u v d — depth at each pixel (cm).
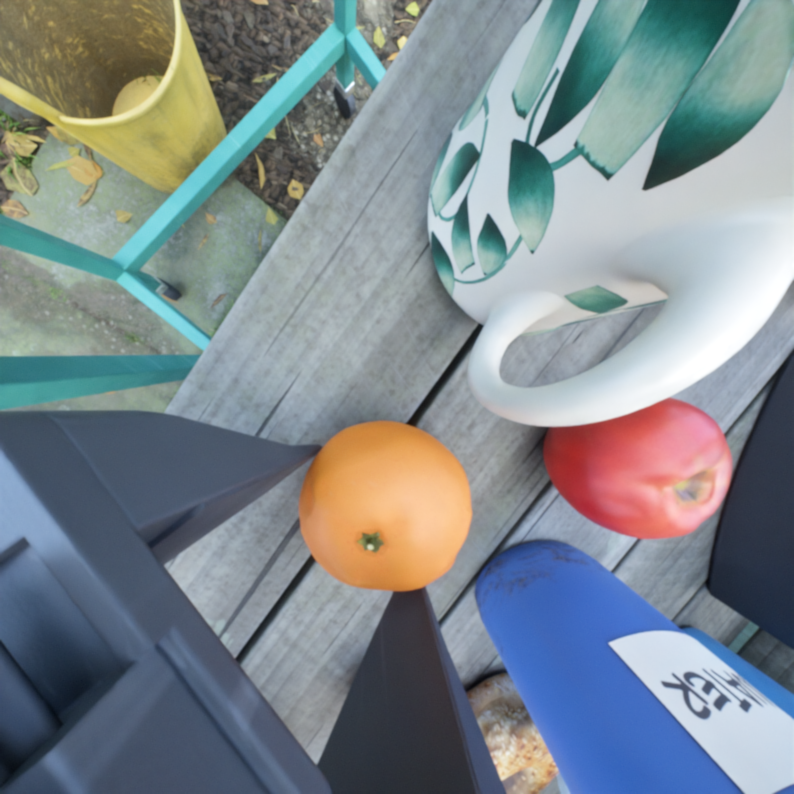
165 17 52.8
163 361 38.8
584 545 16.0
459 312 11.4
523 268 6.8
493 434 13.1
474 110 6.8
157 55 60.9
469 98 9.7
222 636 12.6
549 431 12.0
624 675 8.7
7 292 68.1
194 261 74.6
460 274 8.8
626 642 9.4
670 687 8.2
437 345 11.5
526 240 6.1
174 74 44.6
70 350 73.4
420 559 7.7
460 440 12.8
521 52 5.1
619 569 17.3
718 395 15.5
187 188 54.5
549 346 12.6
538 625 10.8
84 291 71.2
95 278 71.1
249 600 12.4
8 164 63.0
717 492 8.8
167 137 51.6
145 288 56.8
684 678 8.4
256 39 67.2
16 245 38.4
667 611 19.2
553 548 14.1
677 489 9.0
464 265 8.4
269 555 12.1
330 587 13.1
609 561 16.8
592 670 9.0
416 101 9.4
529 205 5.6
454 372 12.1
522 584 12.5
